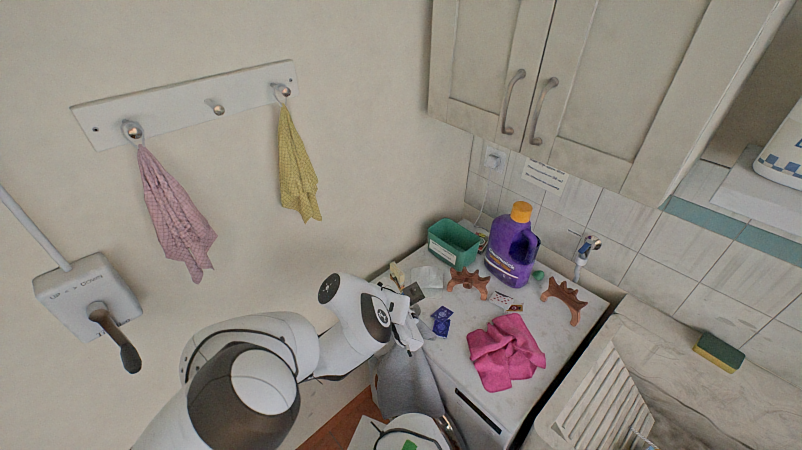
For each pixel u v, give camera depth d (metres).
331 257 1.080
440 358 0.992
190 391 0.310
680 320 1.044
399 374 1.076
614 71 0.632
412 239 1.358
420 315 1.101
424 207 1.309
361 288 0.752
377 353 1.341
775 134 0.631
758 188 0.628
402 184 1.153
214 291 0.844
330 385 1.453
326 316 1.207
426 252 1.314
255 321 0.459
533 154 0.814
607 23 0.608
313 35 0.718
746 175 0.660
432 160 1.205
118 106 0.543
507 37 0.746
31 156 0.515
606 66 0.637
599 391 0.969
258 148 0.751
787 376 0.906
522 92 0.767
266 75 0.674
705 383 0.936
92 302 0.615
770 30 0.561
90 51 0.506
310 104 0.787
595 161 0.719
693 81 0.553
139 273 0.702
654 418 1.072
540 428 0.827
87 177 0.572
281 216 0.877
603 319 1.251
